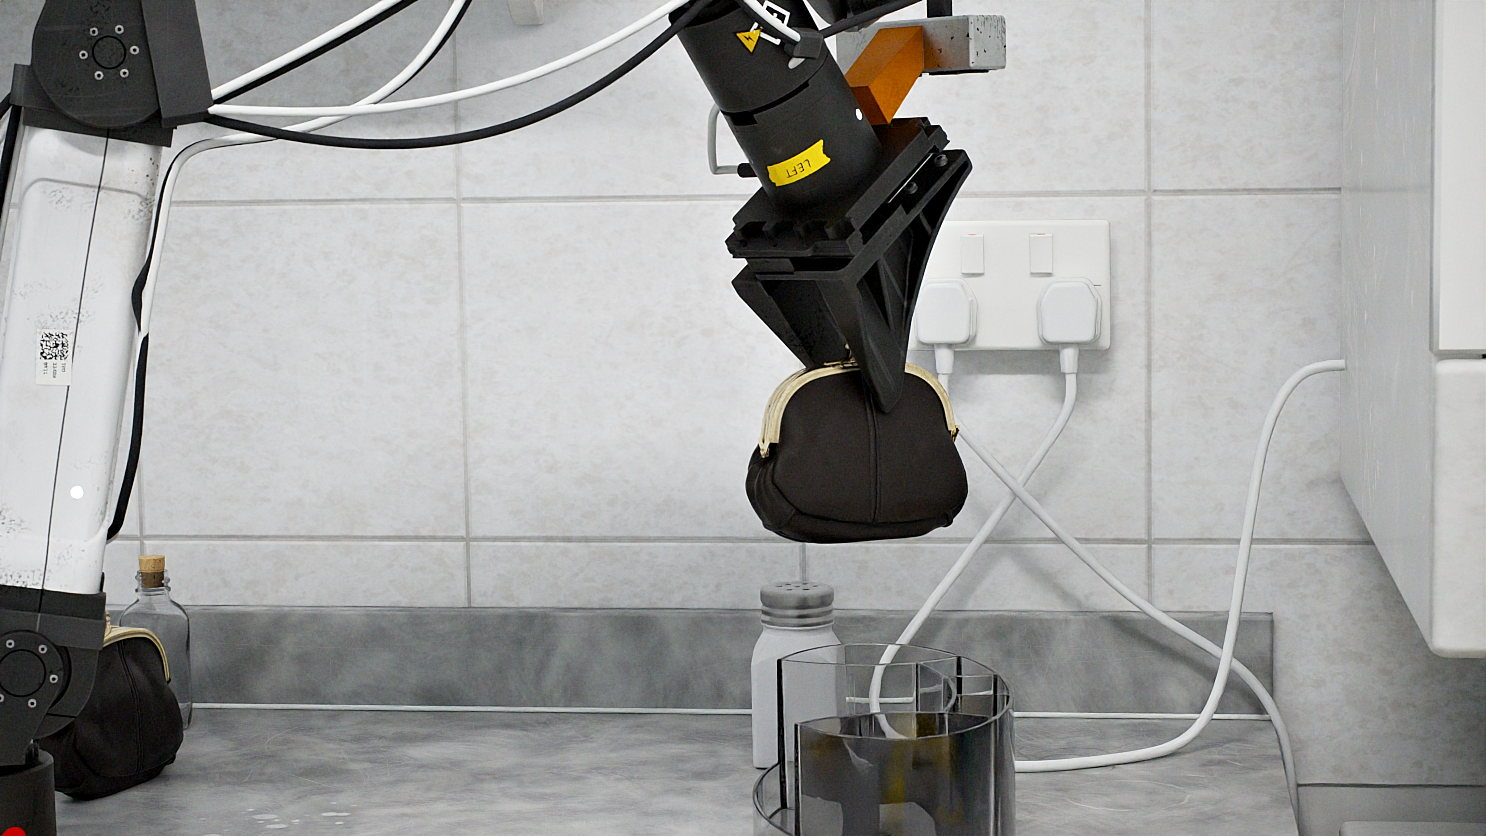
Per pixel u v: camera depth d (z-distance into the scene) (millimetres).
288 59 1257
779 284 1393
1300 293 1699
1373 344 1448
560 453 1764
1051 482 1730
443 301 1762
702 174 1734
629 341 1751
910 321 1396
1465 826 1666
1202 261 1704
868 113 1401
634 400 1755
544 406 1762
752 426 1748
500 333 1760
